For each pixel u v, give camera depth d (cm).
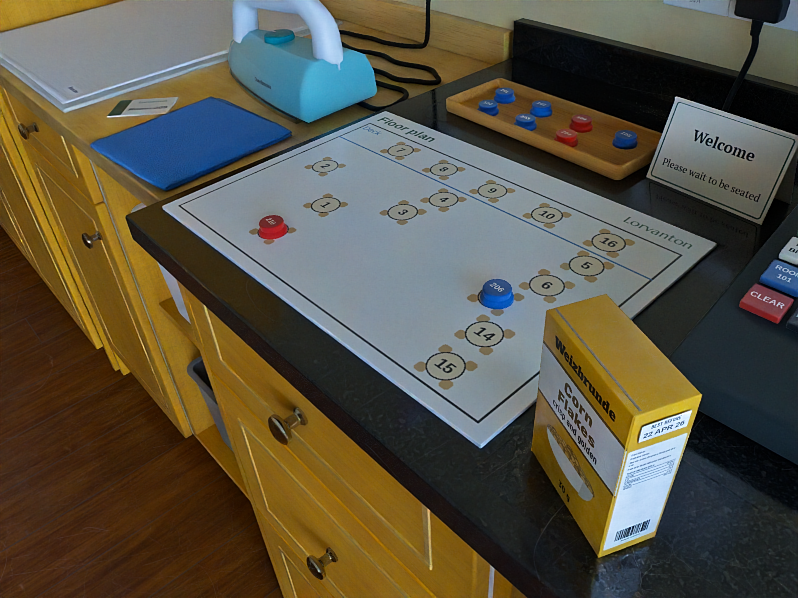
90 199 111.4
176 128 83.9
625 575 34.0
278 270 56.1
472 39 98.3
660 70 78.2
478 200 63.1
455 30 100.0
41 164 132.0
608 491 31.8
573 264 54.4
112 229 115.2
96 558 137.8
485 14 97.0
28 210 155.9
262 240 59.8
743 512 36.4
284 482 77.3
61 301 188.6
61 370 183.6
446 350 47.3
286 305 53.0
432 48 104.7
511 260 55.3
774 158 56.5
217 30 116.6
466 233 58.8
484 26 96.1
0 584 133.9
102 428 166.1
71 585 133.2
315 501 70.1
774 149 56.4
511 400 43.3
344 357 47.9
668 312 49.8
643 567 34.3
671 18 76.4
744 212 59.0
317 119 83.9
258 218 62.8
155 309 126.1
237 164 77.1
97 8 134.7
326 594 88.3
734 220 58.9
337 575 78.7
